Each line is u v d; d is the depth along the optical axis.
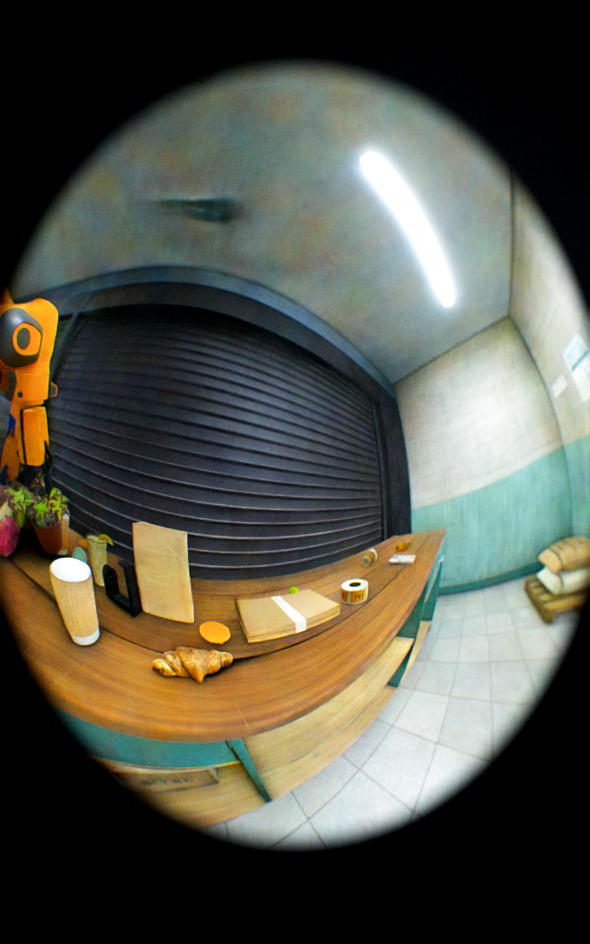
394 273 0.826
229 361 0.960
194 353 0.833
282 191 0.332
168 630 0.172
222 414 0.870
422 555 0.612
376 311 1.288
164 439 0.671
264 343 1.155
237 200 0.342
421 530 1.628
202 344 0.867
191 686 0.070
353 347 1.747
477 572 0.619
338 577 0.678
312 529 1.054
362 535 1.306
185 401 0.768
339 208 0.432
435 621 0.696
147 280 0.499
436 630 0.572
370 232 0.554
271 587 0.600
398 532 1.519
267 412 1.048
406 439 2.048
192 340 0.823
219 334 0.956
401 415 2.146
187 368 0.796
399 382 2.181
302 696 0.106
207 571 0.660
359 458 1.484
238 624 0.312
